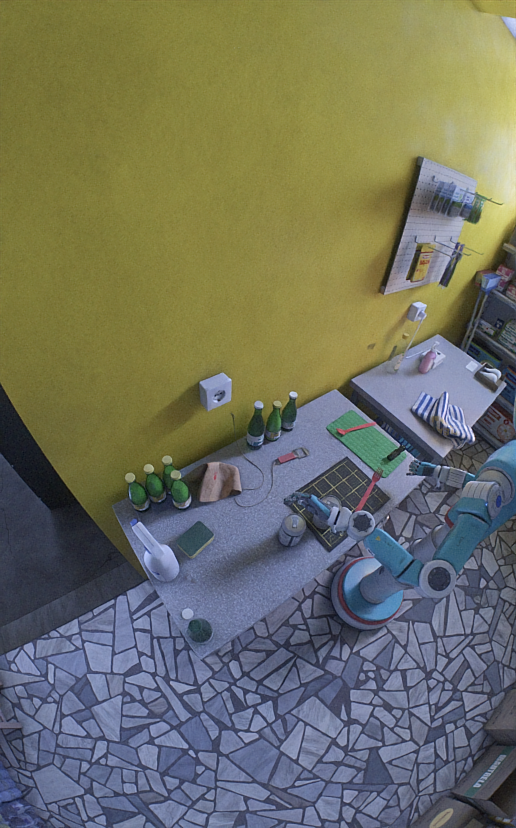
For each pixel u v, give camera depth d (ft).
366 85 1.577
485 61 1.593
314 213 2.301
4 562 4.713
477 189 3.435
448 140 2.437
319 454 3.727
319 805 2.660
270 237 2.234
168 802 2.535
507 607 4.911
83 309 1.734
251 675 4.170
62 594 4.592
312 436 3.899
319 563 2.866
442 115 2.119
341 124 1.786
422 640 4.597
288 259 2.495
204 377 2.836
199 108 1.268
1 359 1.551
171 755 3.147
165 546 2.450
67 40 0.565
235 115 1.403
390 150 2.200
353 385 4.653
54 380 1.898
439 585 1.796
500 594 5.114
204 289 2.215
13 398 1.756
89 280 1.640
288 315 2.978
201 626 1.887
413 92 1.773
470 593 5.163
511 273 5.619
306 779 3.017
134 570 5.107
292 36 1.071
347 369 4.519
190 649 4.356
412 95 1.798
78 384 2.047
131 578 5.005
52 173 1.101
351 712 3.800
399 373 4.890
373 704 3.881
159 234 1.721
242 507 3.197
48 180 1.113
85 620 4.385
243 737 3.483
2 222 1.098
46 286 1.488
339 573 5.147
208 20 0.811
